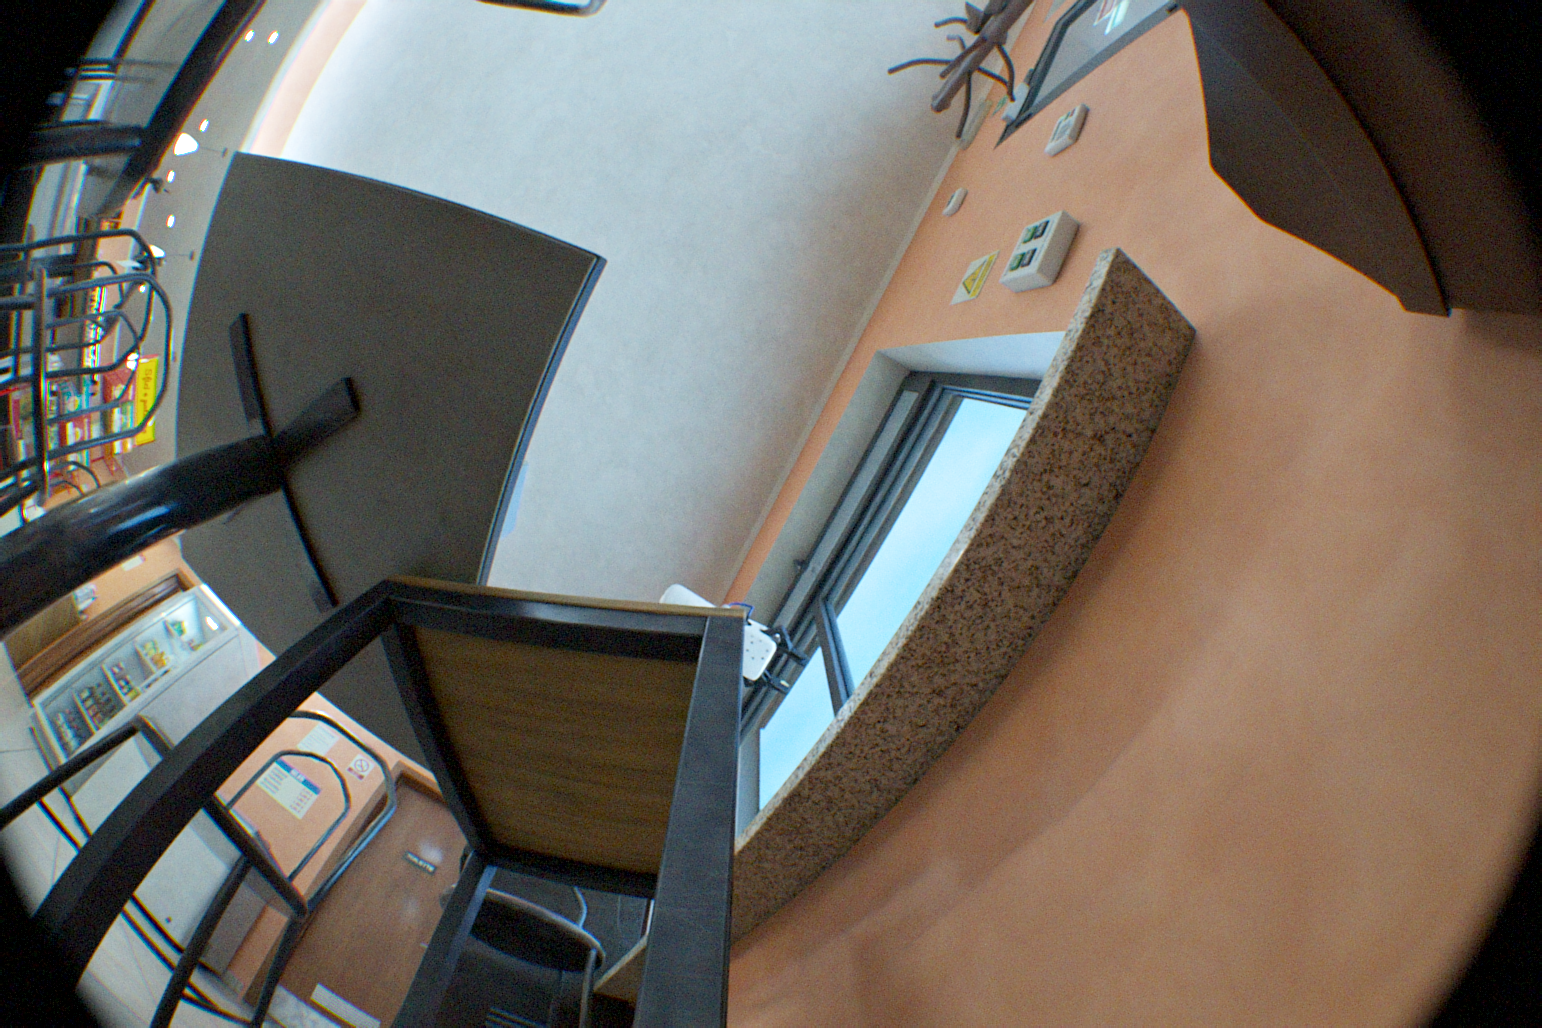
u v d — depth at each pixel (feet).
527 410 1.215
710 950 0.449
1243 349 0.915
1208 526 0.946
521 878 3.498
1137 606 1.112
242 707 0.589
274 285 1.008
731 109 6.425
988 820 1.257
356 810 6.336
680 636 1.219
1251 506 0.815
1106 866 0.787
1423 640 0.251
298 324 1.072
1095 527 1.362
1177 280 1.256
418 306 1.099
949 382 4.688
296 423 1.151
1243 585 0.780
